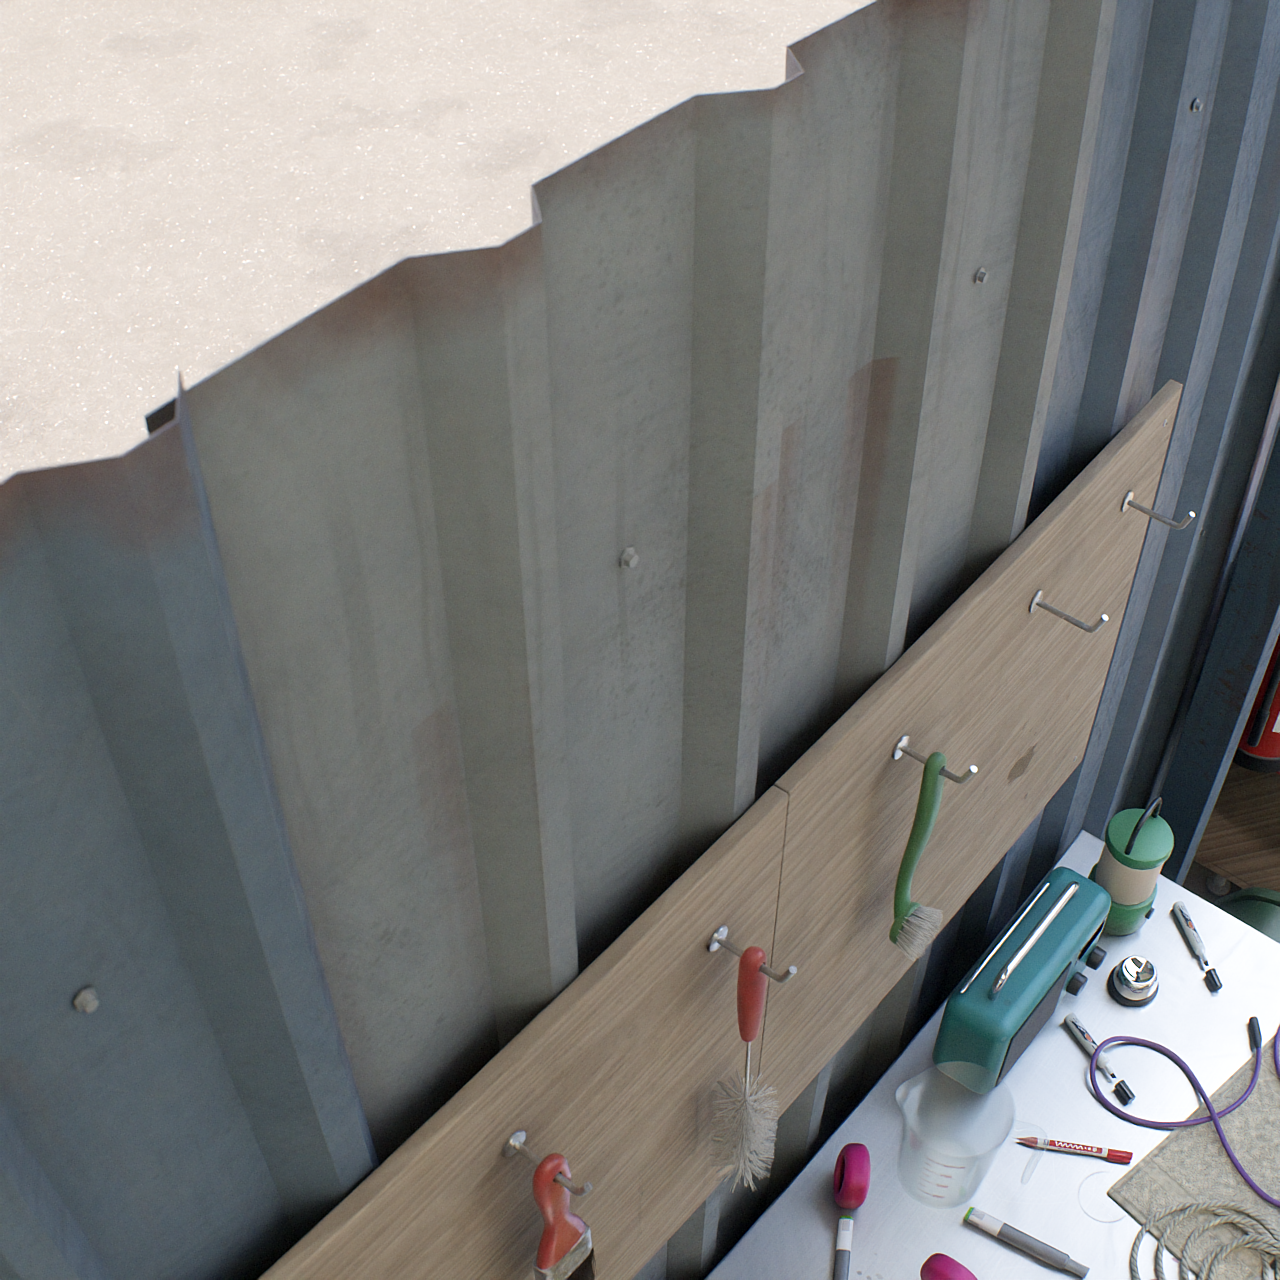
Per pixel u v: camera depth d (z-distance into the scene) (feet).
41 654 1.977
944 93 3.018
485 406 2.370
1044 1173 5.858
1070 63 3.451
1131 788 8.199
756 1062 4.719
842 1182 5.843
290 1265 3.029
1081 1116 6.023
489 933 3.272
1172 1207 5.689
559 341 2.536
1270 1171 5.795
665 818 3.704
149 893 2.367
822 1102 5.819
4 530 1.838
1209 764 7.754
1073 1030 6.261
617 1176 4.233
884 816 4.553
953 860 5.405
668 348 2.794
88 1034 2.396
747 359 2.893
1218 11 4.199
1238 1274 5.500
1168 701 7.751
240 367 2.021
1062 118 3.551
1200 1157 5.857
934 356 3.495
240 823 2.336
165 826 2.286
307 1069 2.811
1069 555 4.830
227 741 2.227
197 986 2.567
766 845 3.912
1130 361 4.653
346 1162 3.095
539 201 2.332
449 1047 3.386
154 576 1.966
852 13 2.742
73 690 2.052
